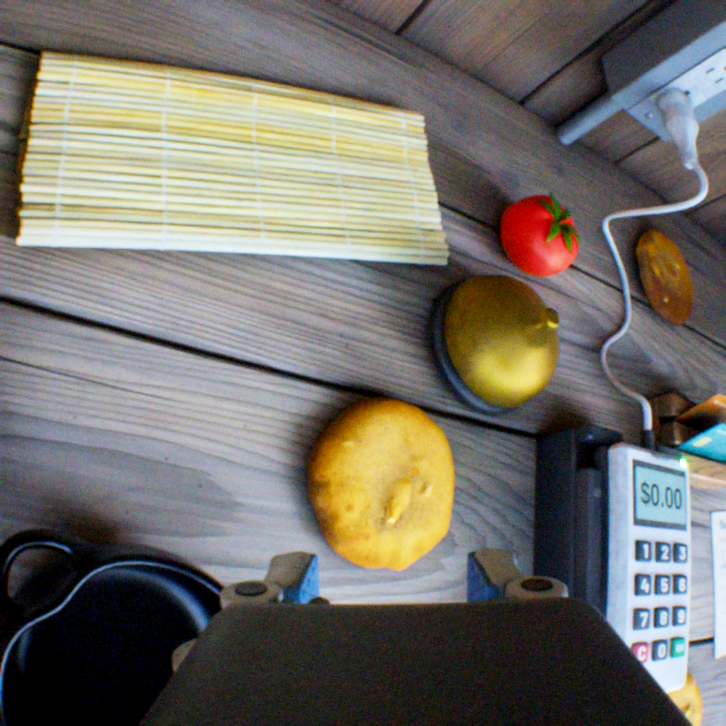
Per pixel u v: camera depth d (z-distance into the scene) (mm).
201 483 264
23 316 241
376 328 335
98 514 238
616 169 523
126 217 267
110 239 261
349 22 394
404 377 336
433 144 400
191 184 291
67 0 286
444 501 313
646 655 293
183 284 284
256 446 282
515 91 461
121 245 264
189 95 303
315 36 373
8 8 266
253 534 270
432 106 411
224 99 313
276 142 325
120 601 227
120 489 245
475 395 342
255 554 268
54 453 235
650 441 350
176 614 237
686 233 567
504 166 433
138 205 274
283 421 292
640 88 376
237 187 304
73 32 284
